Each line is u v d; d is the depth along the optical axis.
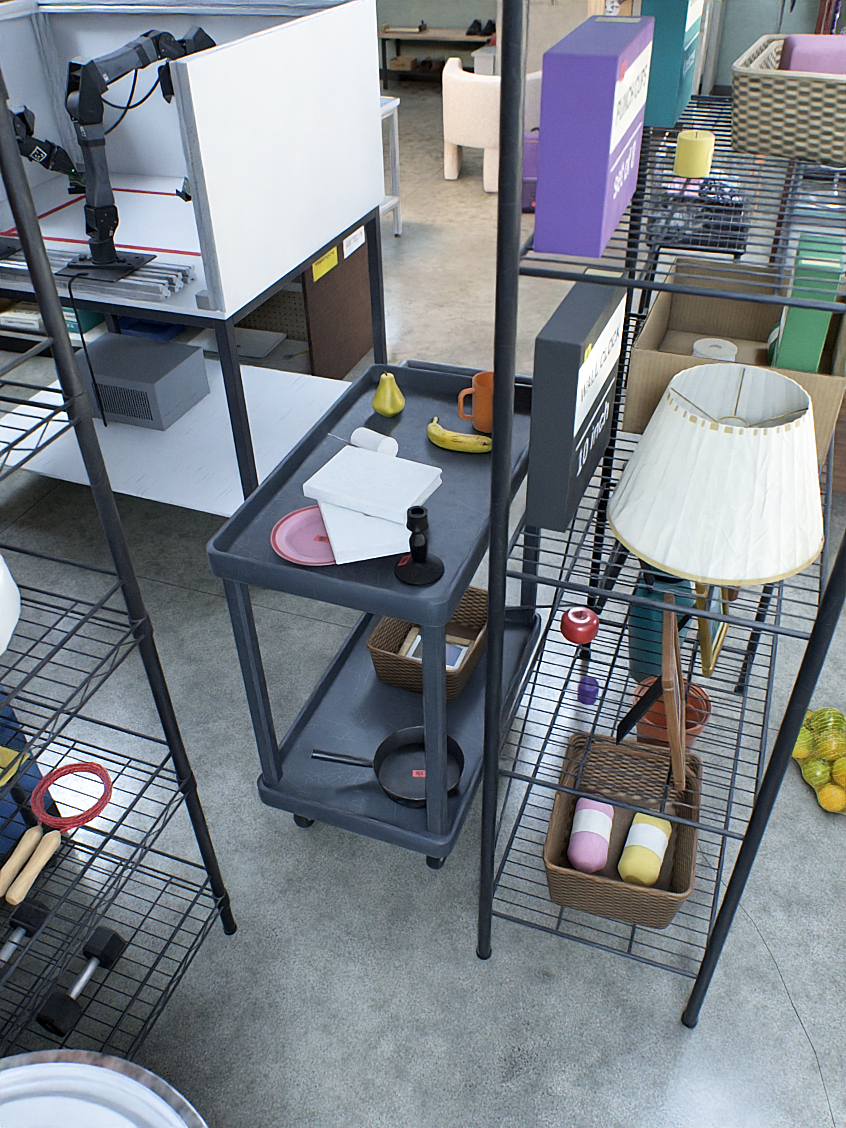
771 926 1.897
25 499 3.233
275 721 2.386
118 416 3.155
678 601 2.057
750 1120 1.608
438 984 1.825
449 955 1.873
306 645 2.606
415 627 2.349
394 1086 1.675
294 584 1.515
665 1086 1.659
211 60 1.962
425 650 1.522
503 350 1.034
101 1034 1.763
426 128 7.165
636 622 2.119
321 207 2.558
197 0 2.732
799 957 1.842
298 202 2.435
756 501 1.171
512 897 1.971
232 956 1.884
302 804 1.913
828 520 1.321
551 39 6.666
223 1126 1.629
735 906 1.480
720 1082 1.661
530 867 1.858
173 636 2.652
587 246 0.998
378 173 2.847
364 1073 1.695
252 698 1.781
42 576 2.888
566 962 1.853
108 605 2.768
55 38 3.024
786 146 1.278
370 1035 1.750
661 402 1.242
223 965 1.869
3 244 2.521
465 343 4.105
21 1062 0.999
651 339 1.620
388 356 4.026
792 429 1.147
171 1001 1.812
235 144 2.113
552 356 1.157
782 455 1.153
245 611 1.642
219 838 2.110
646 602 1.196
